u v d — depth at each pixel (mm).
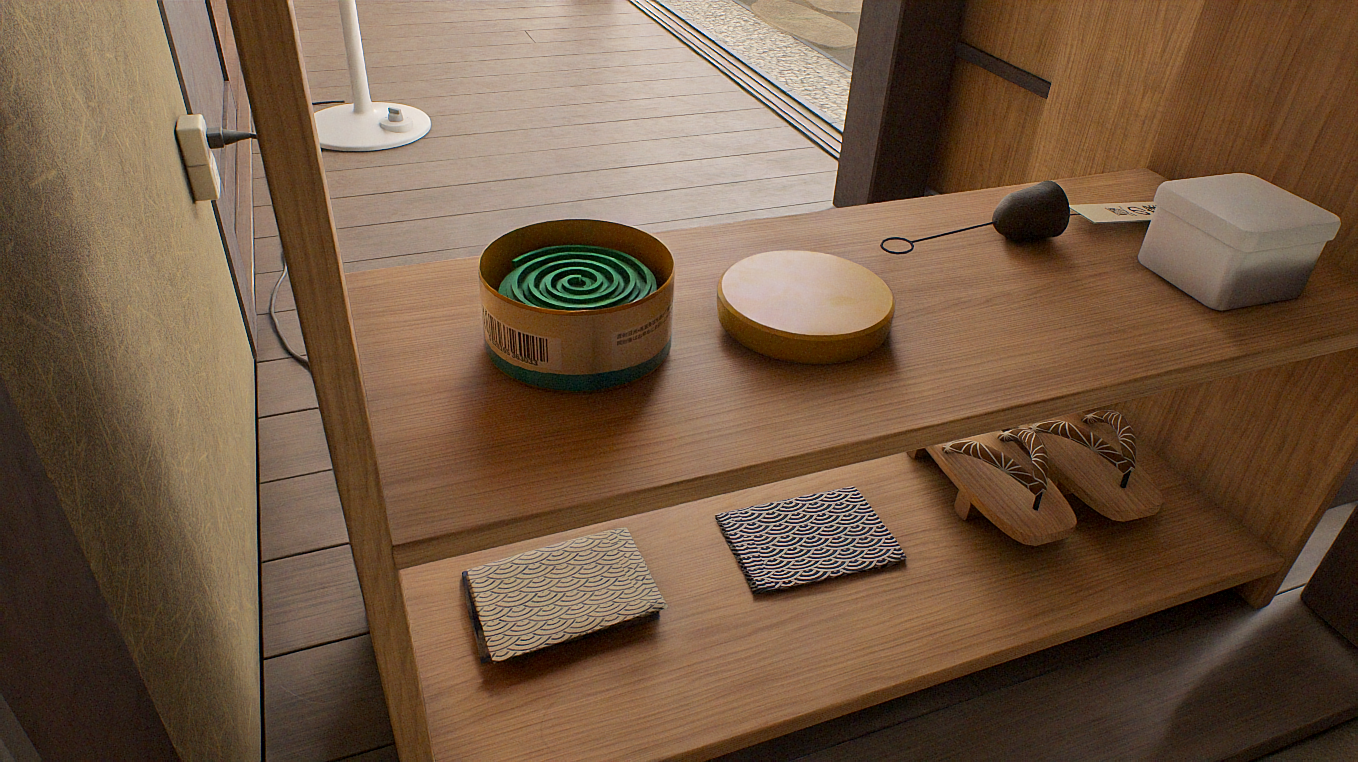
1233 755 865
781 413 636
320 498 1093
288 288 1486
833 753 847
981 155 1646
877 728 871
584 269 683
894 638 858
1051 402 666
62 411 467
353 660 909
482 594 857
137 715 478
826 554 935
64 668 392
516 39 2702
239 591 865
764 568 917
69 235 535
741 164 1994
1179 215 789
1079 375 691
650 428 617
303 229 401
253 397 1234
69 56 610
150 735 493
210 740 647
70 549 425
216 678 702
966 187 1700
